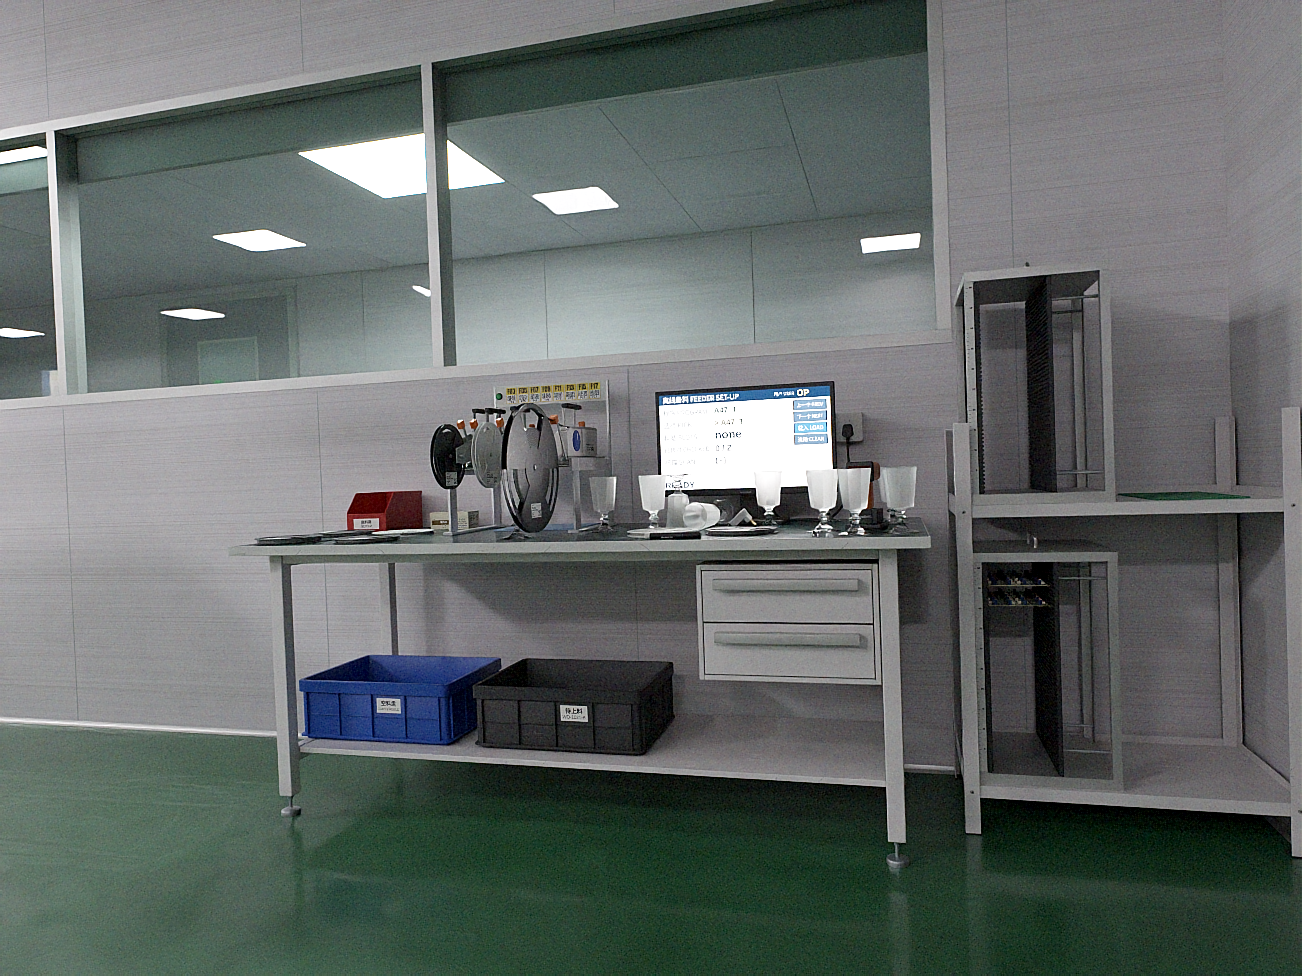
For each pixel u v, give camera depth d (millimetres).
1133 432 2404
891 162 3624
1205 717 2376
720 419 2498
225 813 2444
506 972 1609
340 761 2863
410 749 2378
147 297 5555
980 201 2493
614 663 2609
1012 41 2459
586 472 2834
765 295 4507
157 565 3304
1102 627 2438
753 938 1694
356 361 5162
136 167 3404
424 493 2993
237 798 2558
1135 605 2414
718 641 2046
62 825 2399
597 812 2353
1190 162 2349
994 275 2100
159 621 3309
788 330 4480
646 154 3424
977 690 2137
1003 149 2473
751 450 2476
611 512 2700
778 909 1802
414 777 2683
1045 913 1748
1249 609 2258
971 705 2119
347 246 4601
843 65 2717
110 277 5080
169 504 3282
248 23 3131
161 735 3242
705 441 2511
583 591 2848
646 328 4682
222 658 3236
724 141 3318
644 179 3717
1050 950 1616
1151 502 2006
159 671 3315
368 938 1747
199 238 4353
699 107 2998
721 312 4571
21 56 3413
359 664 2781
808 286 4447
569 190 3825
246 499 3189
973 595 2111
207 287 5413
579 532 2390
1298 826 1941
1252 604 2238
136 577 3332
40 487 3447
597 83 2893
